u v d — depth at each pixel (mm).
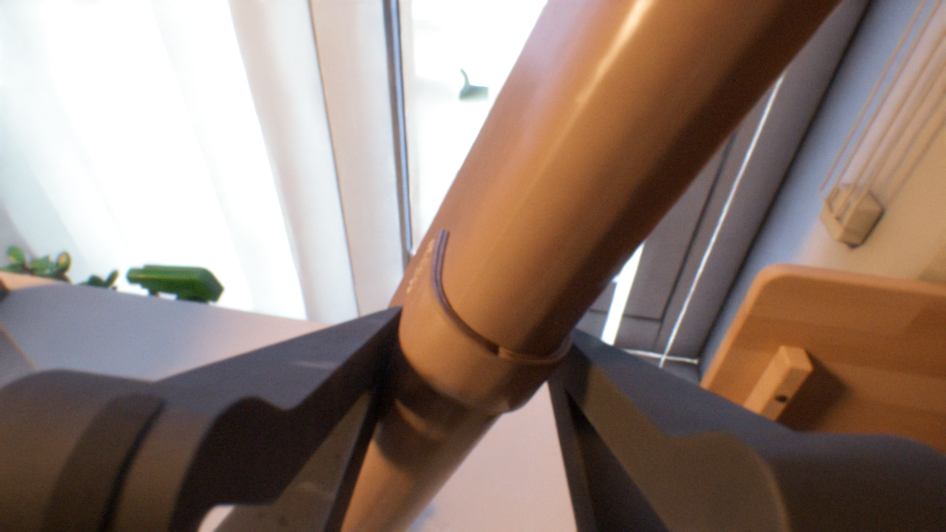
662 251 729
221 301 743
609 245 71
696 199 669
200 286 591
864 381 437
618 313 673
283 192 578
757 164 621
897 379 430
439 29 478
